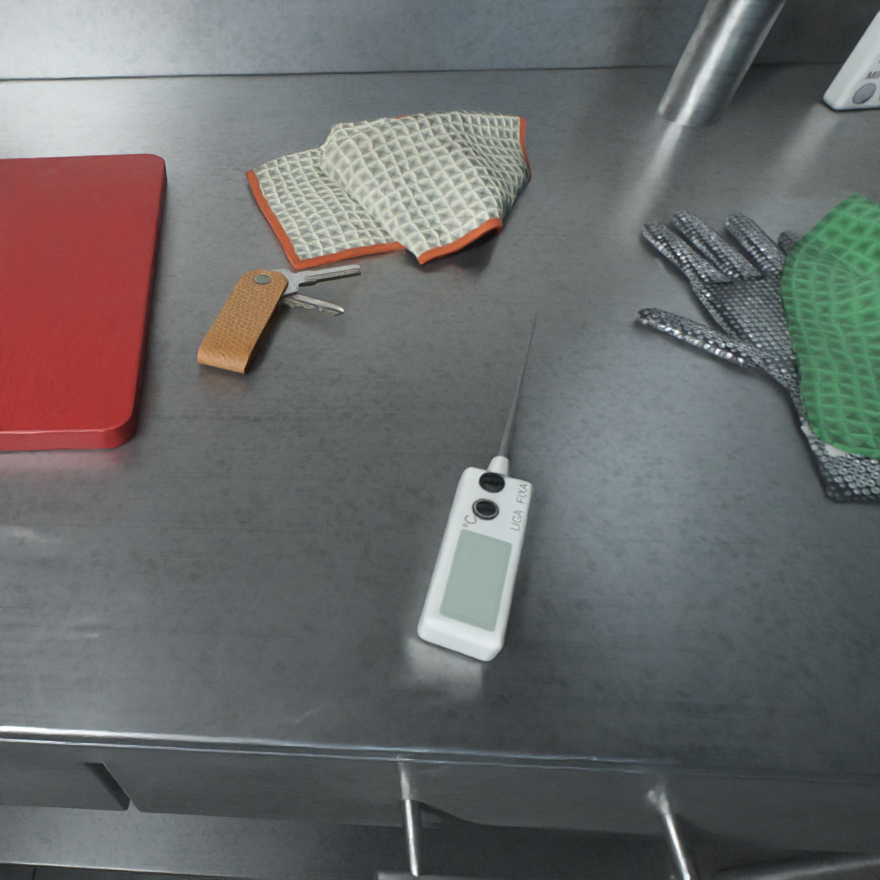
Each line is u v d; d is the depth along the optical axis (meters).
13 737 0.233
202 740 0.224
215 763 0.247
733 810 0.293
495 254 0.389
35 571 0.267
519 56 0.538
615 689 0.228
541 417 0.308
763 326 0.330
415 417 0.311
